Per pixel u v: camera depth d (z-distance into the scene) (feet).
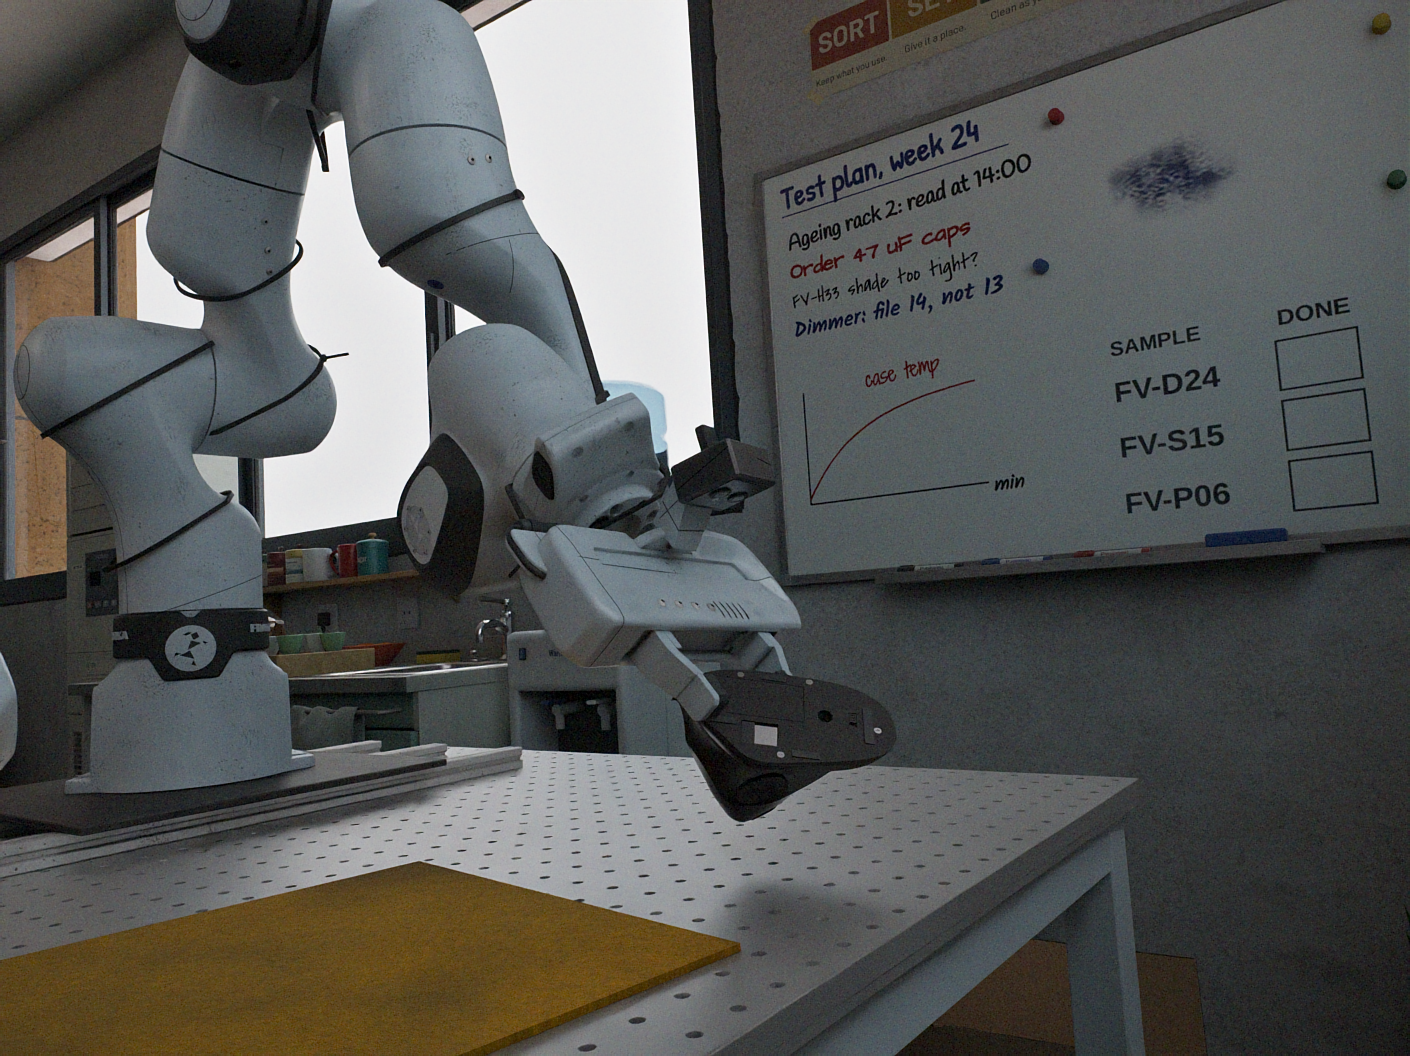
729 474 1.786
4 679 1.256
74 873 2.094
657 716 6.356
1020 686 5.941
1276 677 5.191
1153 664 5.530
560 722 6.614
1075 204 5.817
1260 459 5.229
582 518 1.925
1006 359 6.014
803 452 6.785
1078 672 5.755
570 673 6.364
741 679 1.802
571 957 1.345
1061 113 5.859
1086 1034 2.328
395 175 2.167
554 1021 1.145
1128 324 5.626
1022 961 4.137
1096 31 5.831
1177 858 5.425
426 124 2.173
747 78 7.216
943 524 6.201
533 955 1.363
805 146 6.919
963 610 6.156
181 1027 1.183
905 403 6.375
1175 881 5.426
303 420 2.997
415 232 2.199
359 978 1.314
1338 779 5.021
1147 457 5.543
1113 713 5.639
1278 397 5.192
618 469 1.908
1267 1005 5.160
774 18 7.103
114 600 9.992
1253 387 5.259
